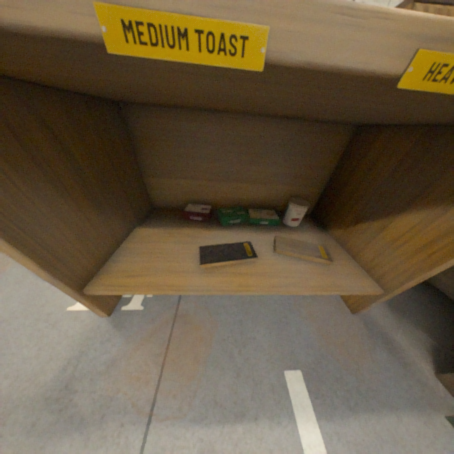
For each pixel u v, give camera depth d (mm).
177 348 402
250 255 457
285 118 494
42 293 496
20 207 240
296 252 484
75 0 79
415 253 354
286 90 158
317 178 641
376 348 437
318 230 650
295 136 531
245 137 528
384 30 89
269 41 90
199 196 680
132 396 328
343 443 298
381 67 99
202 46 90
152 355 387
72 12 81
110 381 344
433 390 371
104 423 296
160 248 488
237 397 338
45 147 271
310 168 611
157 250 480
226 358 393
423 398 358
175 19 83
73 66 141
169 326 444
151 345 404
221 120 492
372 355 422
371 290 414
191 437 291
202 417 311
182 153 556
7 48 111
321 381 370
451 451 299
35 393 321
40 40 93
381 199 432
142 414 309
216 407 324
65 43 94
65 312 454
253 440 293
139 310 475
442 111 192
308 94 167
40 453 266
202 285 388
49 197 280
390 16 86
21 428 285
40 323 426
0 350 373
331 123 508
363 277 451
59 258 301
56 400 315
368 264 463
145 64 119
